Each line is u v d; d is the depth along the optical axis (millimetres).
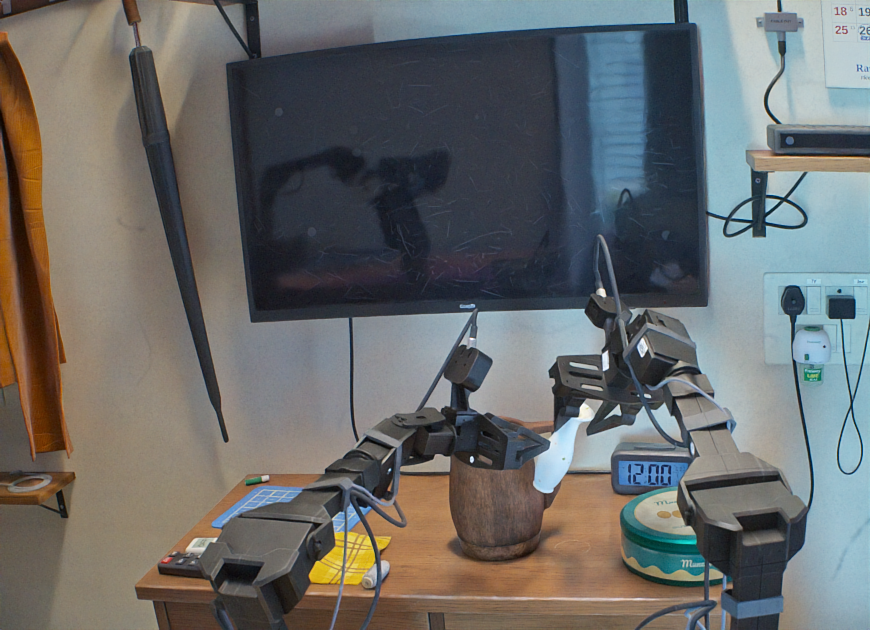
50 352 1780
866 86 1438
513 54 1439
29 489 1786
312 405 1759
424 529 1530
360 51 1465
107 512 1898
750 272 1580
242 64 1493
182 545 1517
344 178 1537
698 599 1275
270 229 1580
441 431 1221
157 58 1582
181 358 1764
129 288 1733
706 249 1503
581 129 1464
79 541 1933
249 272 1610
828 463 1667
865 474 1664
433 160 1510
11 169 1649
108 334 1769
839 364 1601
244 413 1783
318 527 939
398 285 1584
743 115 1497
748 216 1550
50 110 1636
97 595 1971
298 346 1726
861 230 1530
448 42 1444
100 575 1953
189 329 1743
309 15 1529
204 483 1843
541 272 1547
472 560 1420
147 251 1704
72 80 1612
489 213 1526
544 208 1513
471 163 1504
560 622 1339
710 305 1607
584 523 1517
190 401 1790
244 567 884
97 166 1662
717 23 1453
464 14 1500
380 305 1599
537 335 1663
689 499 926
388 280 1583
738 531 867
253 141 1534
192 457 1828
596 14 1474
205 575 874
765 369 1629
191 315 1678
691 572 1295
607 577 1346
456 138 1494
